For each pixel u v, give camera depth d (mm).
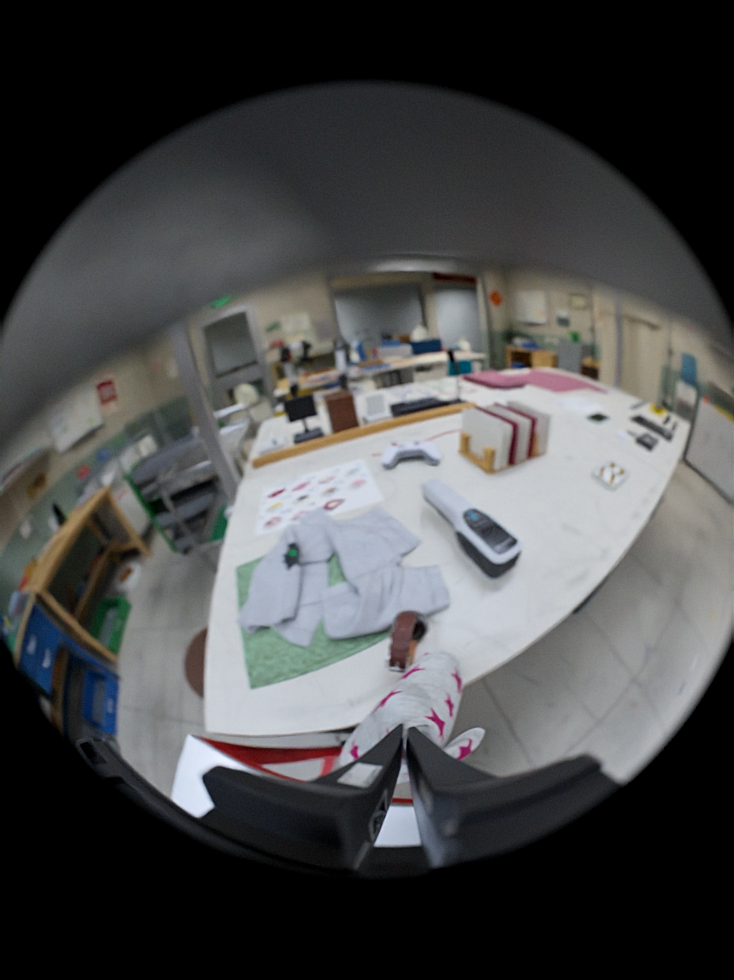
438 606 296
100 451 1535
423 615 264
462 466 596
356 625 272
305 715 199
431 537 423
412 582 344
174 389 2872
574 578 275
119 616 931
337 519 509
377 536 431
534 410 540
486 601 297
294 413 791
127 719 377
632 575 745
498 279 3286
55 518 792
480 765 376
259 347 3043
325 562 407
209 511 1148
